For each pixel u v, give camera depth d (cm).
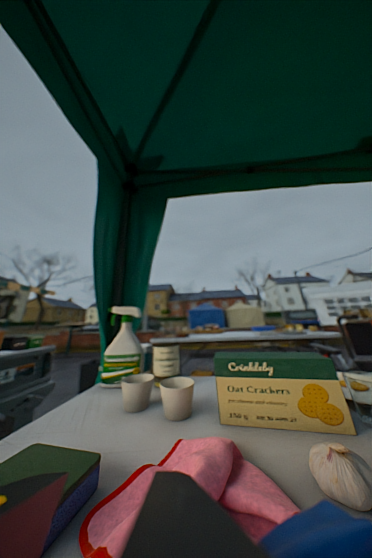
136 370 44.3
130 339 47.5
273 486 14.7
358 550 5.0
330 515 6.0
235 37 69.2
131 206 105.0
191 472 15.6
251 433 23.8
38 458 17.4
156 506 5.1
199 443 20.6
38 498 6.0
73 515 14.0
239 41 69.9
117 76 72.6
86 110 69.2
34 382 73.4
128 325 49.6
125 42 64.8
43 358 82.2
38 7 48.9
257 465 18.6
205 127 93.9
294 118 89.8
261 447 21.1
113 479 17.5
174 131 95.8
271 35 68.2
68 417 29.7
